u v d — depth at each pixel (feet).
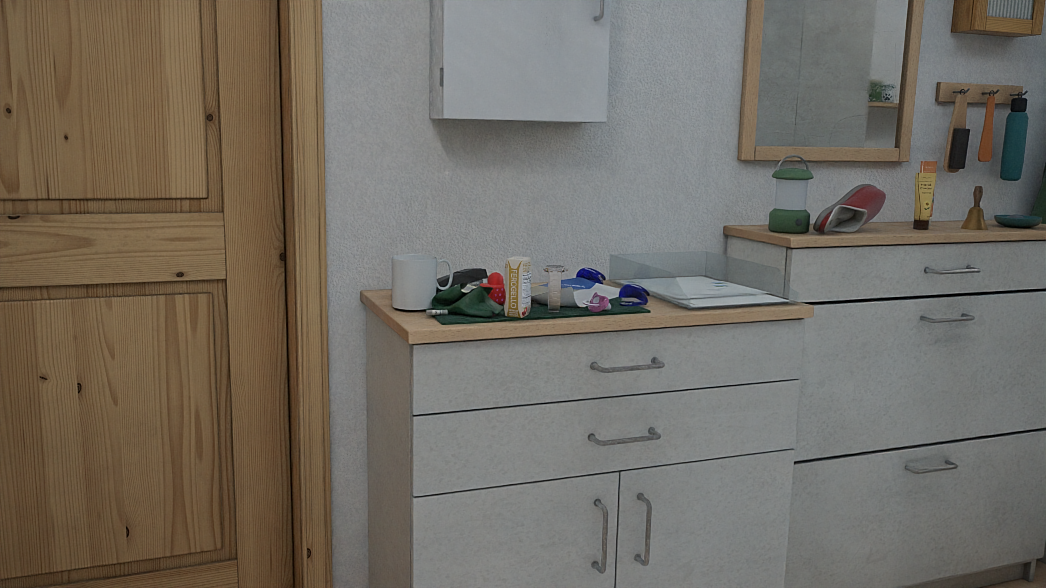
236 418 6.521
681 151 7.026
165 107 6.002
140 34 5.872
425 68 6.201
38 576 6.262
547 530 5.678
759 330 5.989
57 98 5.768
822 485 7.027
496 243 6.612
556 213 6.741
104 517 6.324
